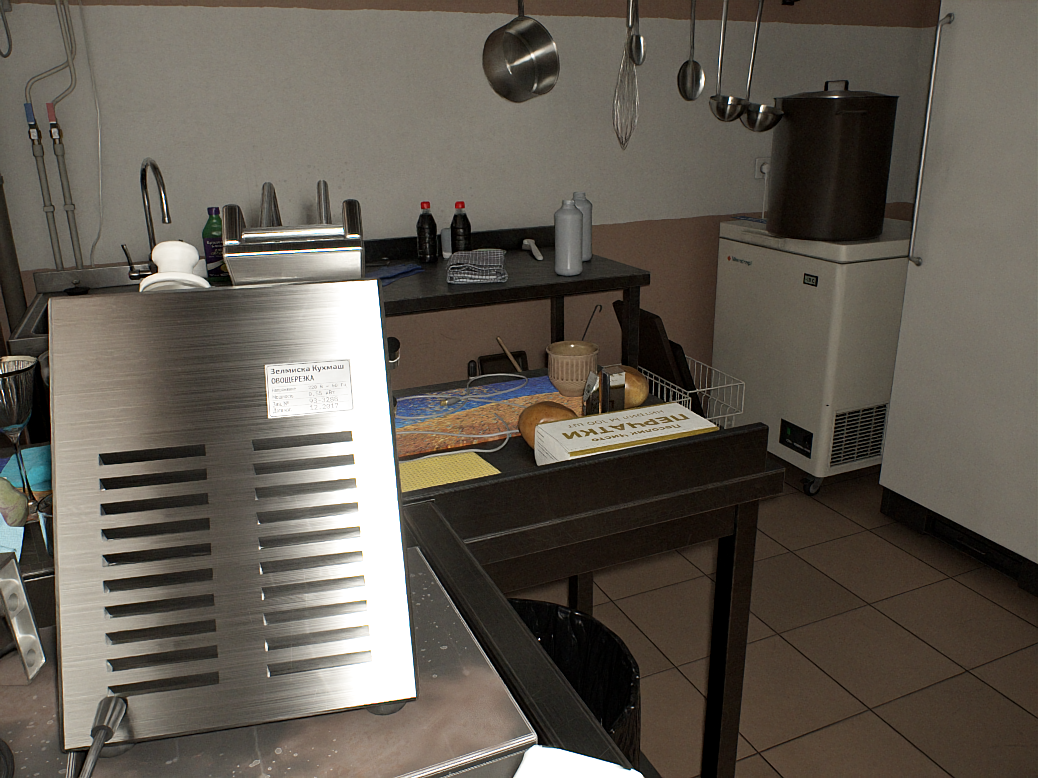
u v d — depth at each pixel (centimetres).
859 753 180.7
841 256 268.0
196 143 252.2
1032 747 180.8
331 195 272.9
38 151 233.1
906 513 274.4
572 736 57.9
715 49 314.1
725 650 125.3
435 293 230.1
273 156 262.2
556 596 242.2
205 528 58.8
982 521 245.1
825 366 281.2
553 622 163.0
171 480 58.7
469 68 279.0
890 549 263.7
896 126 360.5
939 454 256.3
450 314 302.0
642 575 252.2
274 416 59.8
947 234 242.4
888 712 192.8
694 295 343.1
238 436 59.1
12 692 62.4
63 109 235.7
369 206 279.0
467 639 68.2
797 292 288.7
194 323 60.0
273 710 56.1
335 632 58.3
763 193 342.2
